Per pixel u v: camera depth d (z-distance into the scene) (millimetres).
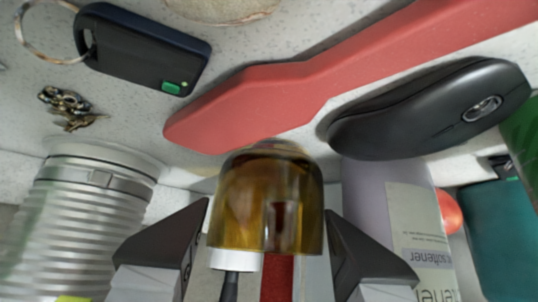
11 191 247
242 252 214
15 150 260
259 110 119
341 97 135
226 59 115
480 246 219
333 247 135
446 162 202
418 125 115
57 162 209
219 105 117
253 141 150
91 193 200
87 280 179
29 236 173
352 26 94
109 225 201
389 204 162
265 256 325
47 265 168
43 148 246
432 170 220
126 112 166
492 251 208
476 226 227
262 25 97
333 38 100
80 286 173
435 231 161
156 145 215
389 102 122
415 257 145
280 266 306
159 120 173
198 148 166
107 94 148
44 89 141
